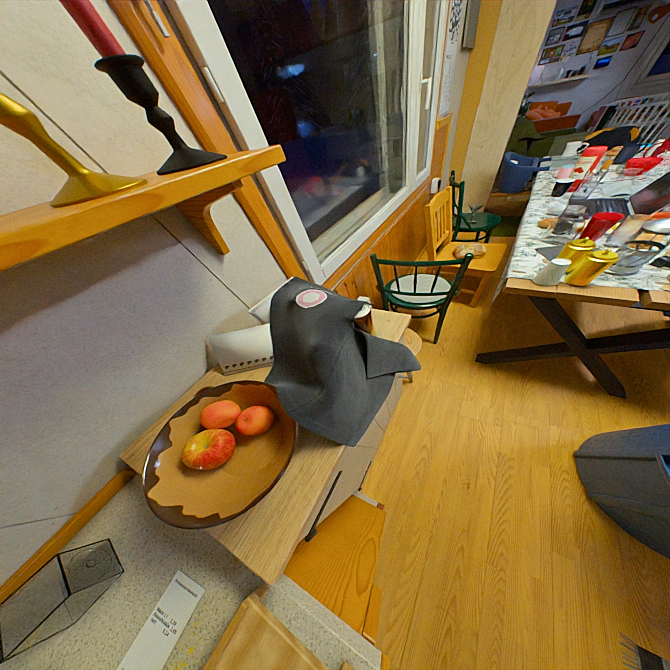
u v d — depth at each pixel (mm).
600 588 732
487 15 1453
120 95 298
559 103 4562
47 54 245
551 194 1336
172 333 451
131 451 421
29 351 300
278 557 284
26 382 306
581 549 796
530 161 1863
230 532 310
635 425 1025
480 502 929
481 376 1316
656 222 669
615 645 659
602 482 814
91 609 330
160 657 287
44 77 248
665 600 697
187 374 507
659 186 1014
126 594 335
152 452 329
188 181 221
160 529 386
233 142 437
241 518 320
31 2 229
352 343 402
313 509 321
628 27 3636
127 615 320
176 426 365
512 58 1559
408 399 1292
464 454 1057
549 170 1660
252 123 435
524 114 3227
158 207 207
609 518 837
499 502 919
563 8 3698
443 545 860
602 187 1270
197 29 326
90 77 273
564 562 782
